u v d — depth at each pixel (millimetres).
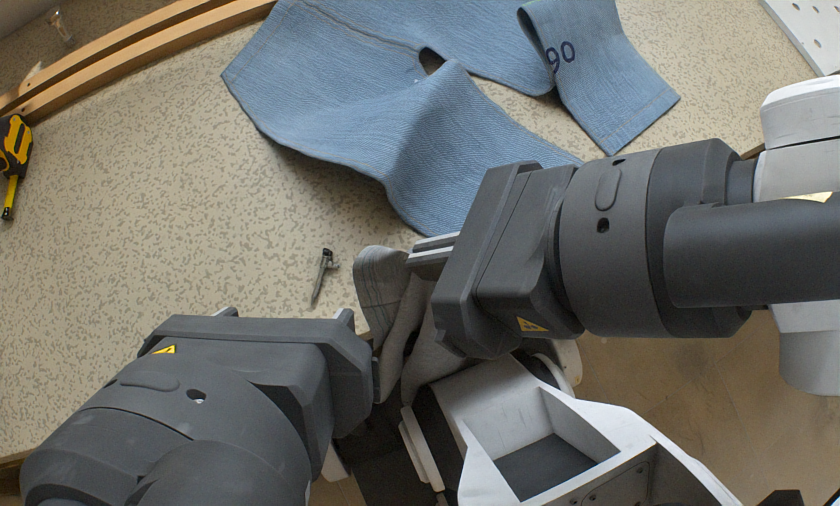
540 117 514
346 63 524
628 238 190
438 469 503
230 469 89
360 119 455
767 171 155
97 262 418
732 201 171
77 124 480
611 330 214
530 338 984
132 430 106
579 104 518
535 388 474
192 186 458
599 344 1197
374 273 364
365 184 470
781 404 1134
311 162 476
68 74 500
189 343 205
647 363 1180
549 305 231
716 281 141
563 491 305
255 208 454
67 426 103
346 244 445
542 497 305
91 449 93
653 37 582
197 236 438
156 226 439
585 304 210
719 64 575
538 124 510
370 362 230
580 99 519
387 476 892
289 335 214
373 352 1160
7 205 423
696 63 571
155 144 475
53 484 84
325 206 459
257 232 444
